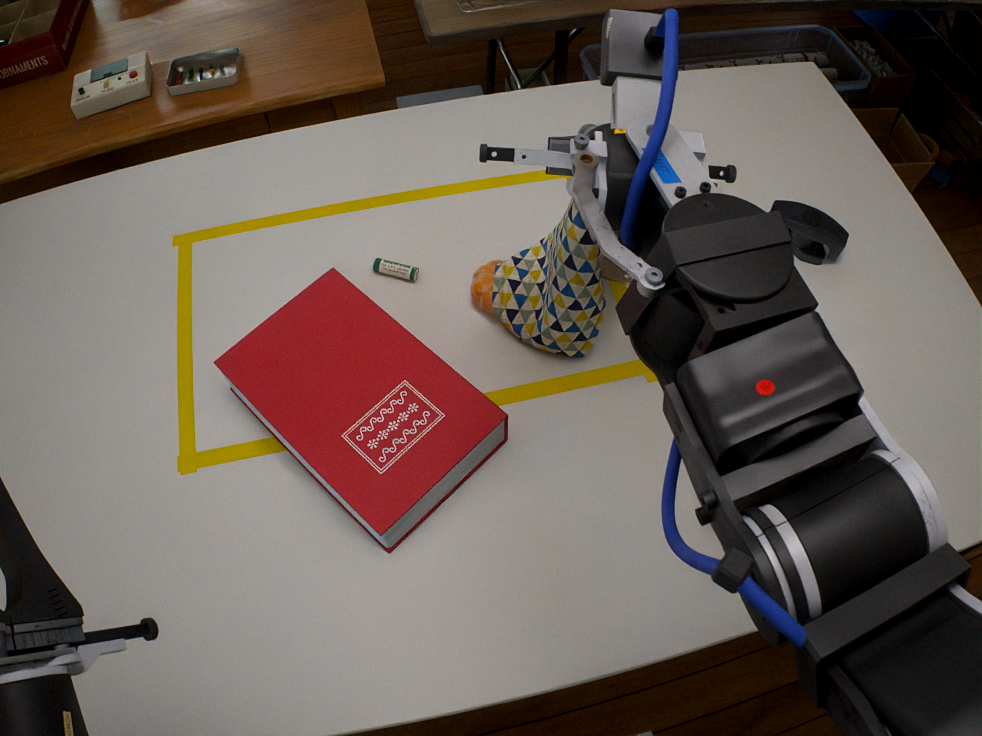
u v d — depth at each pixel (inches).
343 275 31.28
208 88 38.89
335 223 32.81
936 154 74.60
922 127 80.11
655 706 48.06
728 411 11.59
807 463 11.68
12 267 31.81
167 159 35.30
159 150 40.40
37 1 41.64
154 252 32.08
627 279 31.08
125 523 25.38
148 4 44.50
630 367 28.95
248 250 32.05
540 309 28.56
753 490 11.65
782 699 47.91
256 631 23.52
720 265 12.47
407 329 29.86
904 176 66.82
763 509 11.45
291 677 22.75
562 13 41.10
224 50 40.01
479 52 84.87
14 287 31.17
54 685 11.01
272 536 25.32
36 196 34.29
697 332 13.38
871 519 10.50
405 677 22.86
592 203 13.86
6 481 26.05
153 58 40.93
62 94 39.60
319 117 41.97
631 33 15.58
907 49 79.23
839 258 31.96
